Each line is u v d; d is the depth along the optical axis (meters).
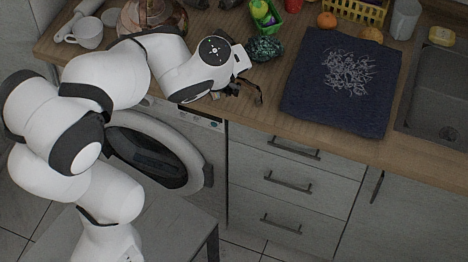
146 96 1.791
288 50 1.757
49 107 0.970
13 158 1.034
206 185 2.076
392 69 1.651
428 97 1.898
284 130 1.598
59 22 1.817
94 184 1.255
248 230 2.272
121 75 1.047
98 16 1.831
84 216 1.380
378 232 1.925
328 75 1.632
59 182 1.074
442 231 1.779
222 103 1.644
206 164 2.000
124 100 1.075
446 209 1.680
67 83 1.002
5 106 0.992
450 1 1.808
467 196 1.523
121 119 1.909
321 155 1.701
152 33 1.274
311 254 2.238
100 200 1.248
